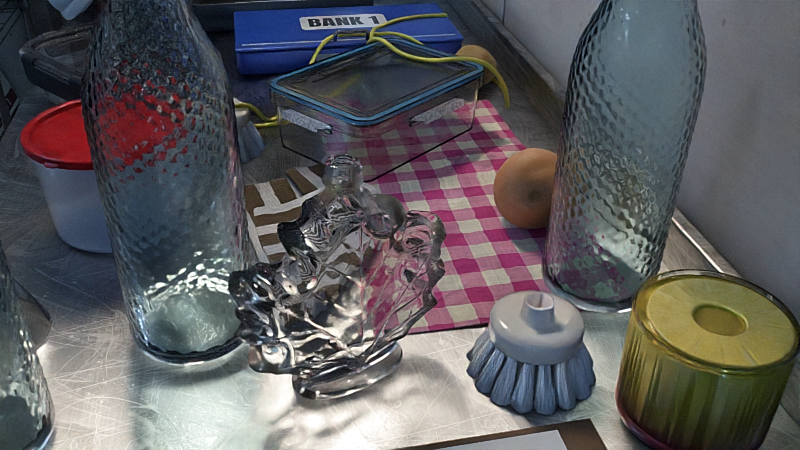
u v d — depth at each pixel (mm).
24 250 622
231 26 1071
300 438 462
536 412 482
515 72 928
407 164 753
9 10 2465
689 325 431
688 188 626
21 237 637
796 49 487
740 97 548
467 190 711
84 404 482
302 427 469
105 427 466
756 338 422
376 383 502
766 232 533
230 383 499
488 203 691
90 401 484
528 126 833
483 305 568
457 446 454
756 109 532
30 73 805
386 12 1048
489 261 616
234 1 1184
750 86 536
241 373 507
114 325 546
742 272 564
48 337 534
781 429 474
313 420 474
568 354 477
